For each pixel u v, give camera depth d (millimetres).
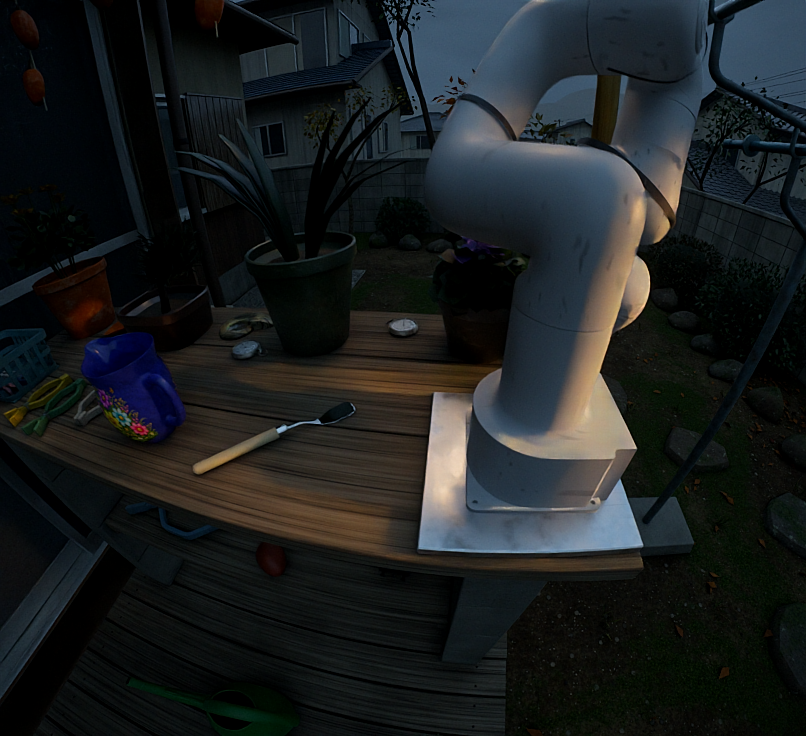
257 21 2235
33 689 501
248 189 428
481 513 287
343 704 629
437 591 577
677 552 1177
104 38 690
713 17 383
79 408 391
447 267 479
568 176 169
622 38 185
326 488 326
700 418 1876
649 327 2899
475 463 306
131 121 858
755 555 1093
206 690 613
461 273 440
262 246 502
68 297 535
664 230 267
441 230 5538
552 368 227
